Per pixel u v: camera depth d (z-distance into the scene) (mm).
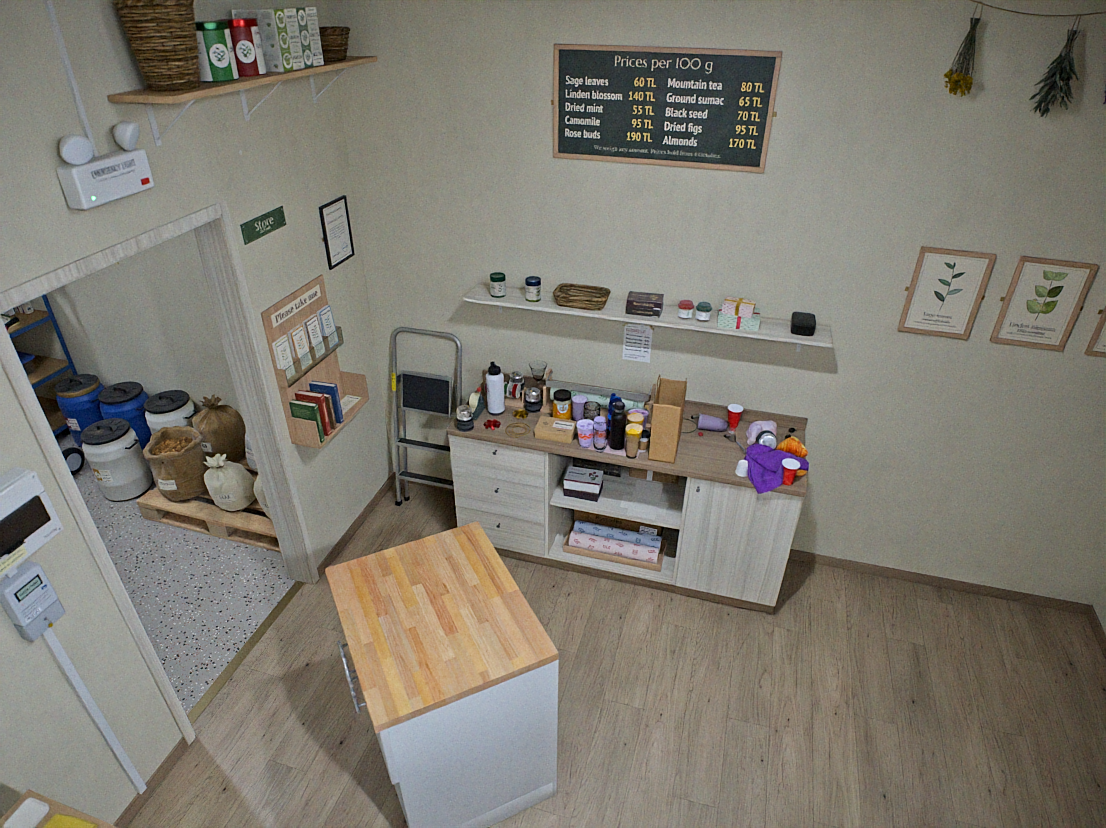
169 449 4152
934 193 2849
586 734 3105
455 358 4013
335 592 2597
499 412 3691
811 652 3481
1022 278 2907
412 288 3849
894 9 2561
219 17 2566
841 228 3032
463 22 3039
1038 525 3487
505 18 2981
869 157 2852
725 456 3388
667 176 3135
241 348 3081
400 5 3077
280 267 3172
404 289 3867
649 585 3848
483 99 3193
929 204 2876
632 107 3016
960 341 3131
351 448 4063
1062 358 3033
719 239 3216
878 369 3314
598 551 3858
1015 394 3179
